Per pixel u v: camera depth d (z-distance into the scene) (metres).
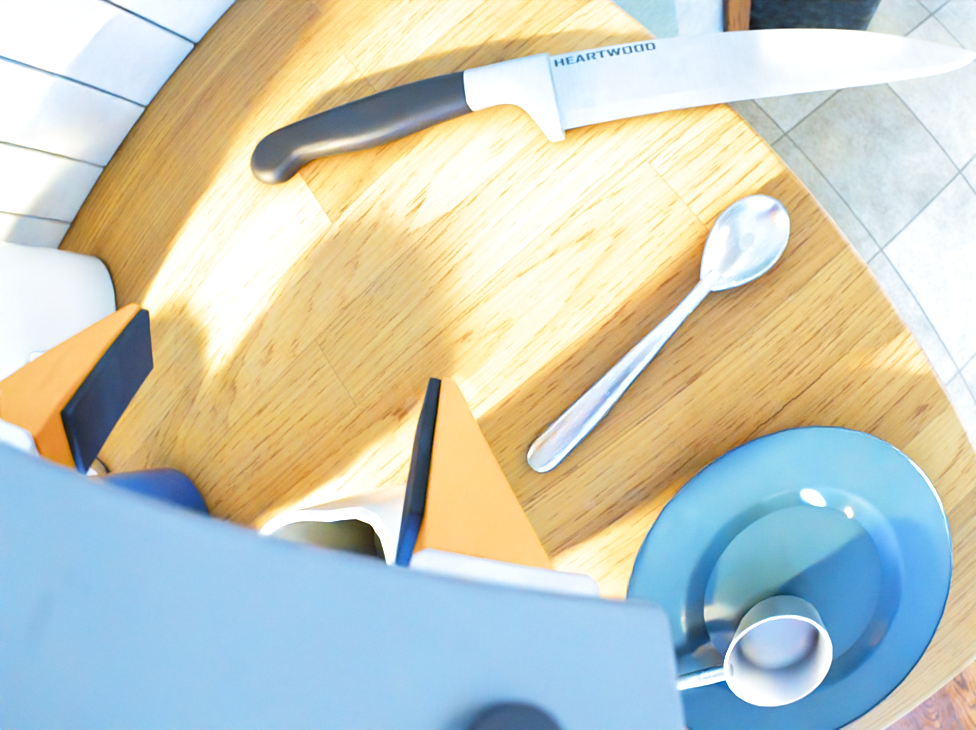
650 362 0.241
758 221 0.221
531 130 0.256
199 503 0.319
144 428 0.347
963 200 0.877
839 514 0.208
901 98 0.914
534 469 0.255
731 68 0.219
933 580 0.182
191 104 0.336
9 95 0.246
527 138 0.257
